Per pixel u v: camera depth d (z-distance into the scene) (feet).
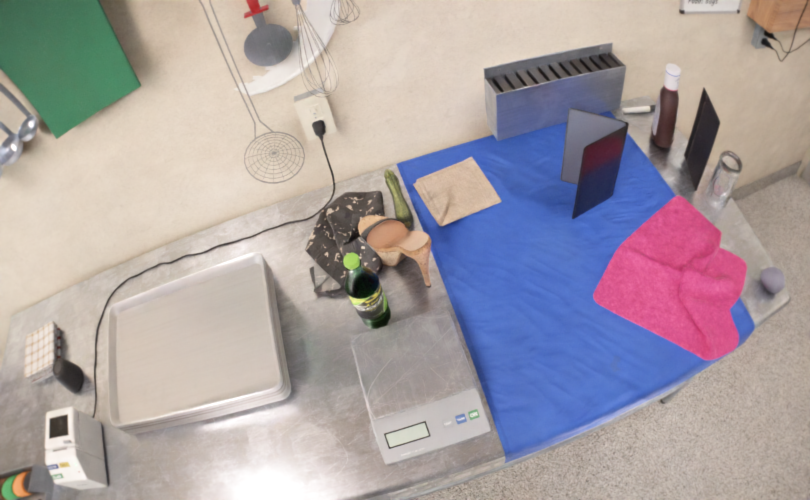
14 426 3.039
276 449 2.842
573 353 2.946
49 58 2.071
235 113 3.294
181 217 3.892
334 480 2.694
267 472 2.757
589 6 3.345
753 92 4.698
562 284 3.230
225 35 2.773
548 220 3.539
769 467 4.386
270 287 3.349
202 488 2.708
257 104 3.300
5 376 3.367
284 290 3.514
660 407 5.312
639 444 5.107
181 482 2.735
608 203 3.551
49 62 2.091
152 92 2.879
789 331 5.374
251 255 3.420
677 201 3.462
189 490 2.700
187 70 2.866
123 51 2.348
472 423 2.703
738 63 4.214
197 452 2.863
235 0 2.594
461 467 2.668
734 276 3.020
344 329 3.272
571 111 3.129
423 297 3.330
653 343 2.883
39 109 2.298
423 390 2.753
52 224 3.326
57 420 2.617
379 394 2.774
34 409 3.125
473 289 3.308
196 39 2.708
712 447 4.816
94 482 2.553
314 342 3.245
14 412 3.123
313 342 3.246
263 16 2.664
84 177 3.148
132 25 2.398
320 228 3.733
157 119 3.069
